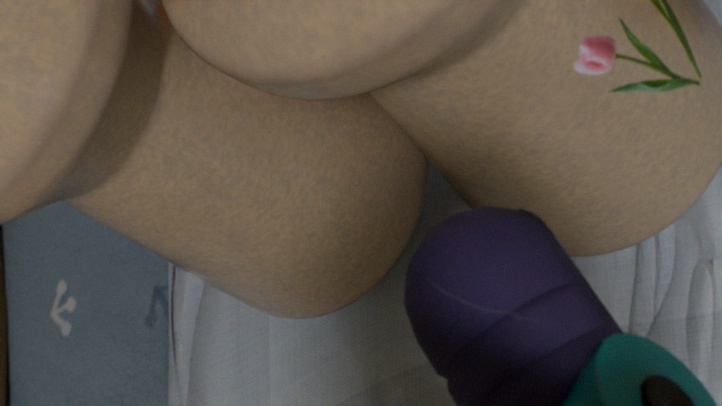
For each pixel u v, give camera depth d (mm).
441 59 123
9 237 347
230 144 189
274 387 260
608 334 71
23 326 330
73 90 147
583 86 154
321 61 117
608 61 154
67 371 311
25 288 334
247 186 196
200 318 279
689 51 174
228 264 212
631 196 183
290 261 216
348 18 113
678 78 171
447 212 244
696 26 180
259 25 119
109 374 299
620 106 162
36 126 147
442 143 167
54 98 146
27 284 334
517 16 137
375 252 227
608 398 64
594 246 200
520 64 144
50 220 335
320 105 209
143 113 171
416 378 237
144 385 289
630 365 69
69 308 317
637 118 167
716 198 206
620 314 211
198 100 182
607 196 181
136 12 159
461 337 73
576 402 66
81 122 151
